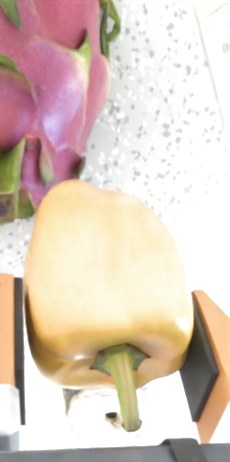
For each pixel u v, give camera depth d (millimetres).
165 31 220
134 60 223
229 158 264
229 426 106
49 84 158
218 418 114
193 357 125
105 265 101
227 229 288
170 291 104
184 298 107
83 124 176
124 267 103
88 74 167
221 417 113
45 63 155
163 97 236
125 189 257
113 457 79
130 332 104
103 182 251
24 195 165
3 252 257
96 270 100
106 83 188
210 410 119
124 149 245
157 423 367
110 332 101
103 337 102
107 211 109
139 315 102
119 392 116
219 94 497
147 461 81
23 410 108
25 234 255
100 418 327
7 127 154
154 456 82
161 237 109
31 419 329
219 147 258
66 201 108
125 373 116
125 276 102
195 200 272
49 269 100
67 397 327
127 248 105
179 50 226
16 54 150
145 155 250
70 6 161
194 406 125
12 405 84
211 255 296
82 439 335
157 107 238
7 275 113
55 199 110
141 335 105
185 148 254
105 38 189
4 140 155
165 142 249
